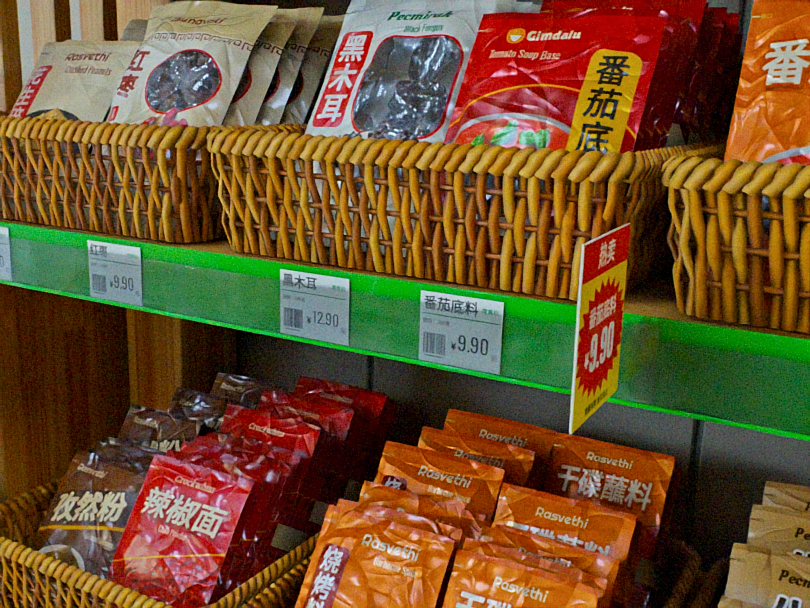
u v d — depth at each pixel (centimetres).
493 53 61.9
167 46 75.7
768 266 48.6
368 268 59.8
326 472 95.3
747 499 95.0
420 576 73.3
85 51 83.7
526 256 53.4
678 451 97.7
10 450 111.8
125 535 86.5
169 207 67.3
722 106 78.8
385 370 114.9
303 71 81.9
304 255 62.0
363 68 69.4
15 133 72.6
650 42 57.8
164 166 66.1
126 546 85.3
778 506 81.2
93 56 82.1
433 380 111.6
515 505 77.7
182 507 84.8
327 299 60.2
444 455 83.7
